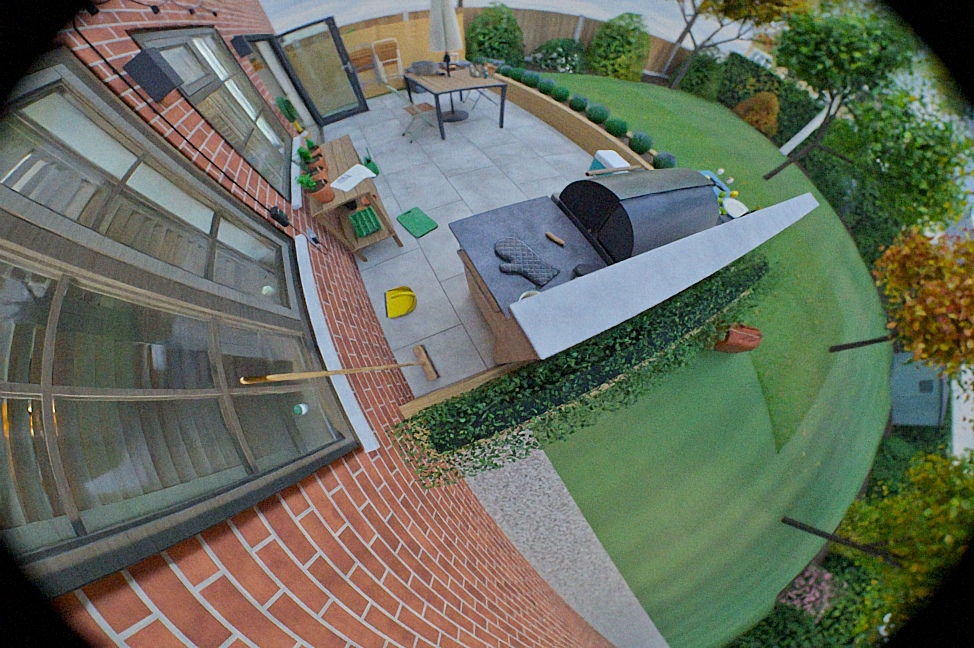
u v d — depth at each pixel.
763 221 0.491
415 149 2.349
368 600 0.256
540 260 0.935
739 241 0.456
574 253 0.977
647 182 0.735
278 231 0.870
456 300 1.860
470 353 1.760
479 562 0.805
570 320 0.393
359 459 0.703
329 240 1.500
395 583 0.368
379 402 1.122
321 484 0.475
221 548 0.131
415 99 2.803
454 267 1.930
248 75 0.526
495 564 0.903
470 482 1.516
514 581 0.877
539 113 2.504
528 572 1.139
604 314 0.397
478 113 2.608
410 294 1.693
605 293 0.406
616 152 2.020
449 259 1.948
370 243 1.722
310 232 1.204
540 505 1.465
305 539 0.298
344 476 0.578
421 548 0.597
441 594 0.440
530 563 1.300
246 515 0.229
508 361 0.878
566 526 1.406
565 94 2.091
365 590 0.282
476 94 2.834
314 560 0.266
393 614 0.254
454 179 2.194
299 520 0.329
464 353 1.760
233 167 0.560
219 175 0.480
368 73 2.303
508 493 1.495
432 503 0.920
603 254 0.960
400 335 1.787
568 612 0.946
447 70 1.745
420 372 1.721
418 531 0.670
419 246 1.980
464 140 2.394
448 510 0.996
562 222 1.018
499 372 1.340
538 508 1.458
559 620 0.735
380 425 0.995
